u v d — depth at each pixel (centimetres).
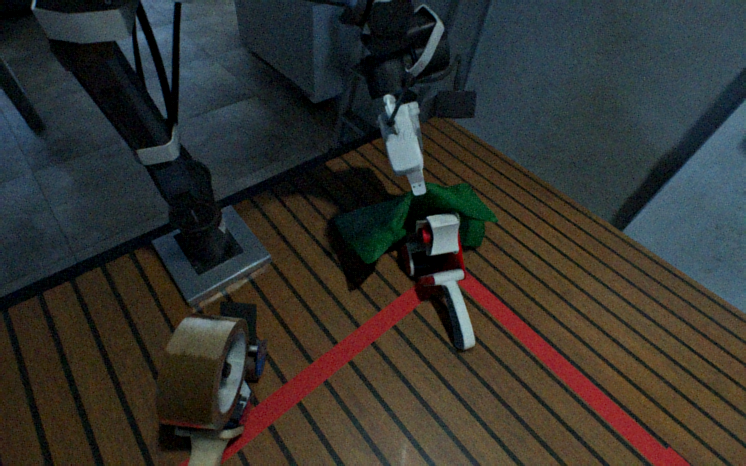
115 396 48.7
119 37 32.9
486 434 49.4
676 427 51.9
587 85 121.3
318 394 50.9
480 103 154.3
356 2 39.7
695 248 103.5
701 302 65.6
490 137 158.4
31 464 43.5
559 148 138.1
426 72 49.7
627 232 113.9
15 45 252.4
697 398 54.7
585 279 66.8
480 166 84.6
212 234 56.2
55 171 181.7
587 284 66.1
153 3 311.8
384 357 54.9
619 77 113.6
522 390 53.4
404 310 60.0
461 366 54.9
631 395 54.2
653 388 55.1
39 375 49.6
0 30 263.5
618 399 53.7
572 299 63.9
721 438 51.4
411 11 42.8
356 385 52.0
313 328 56.8
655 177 118.9
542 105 135.3
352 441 47.6
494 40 137.5
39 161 185.1
